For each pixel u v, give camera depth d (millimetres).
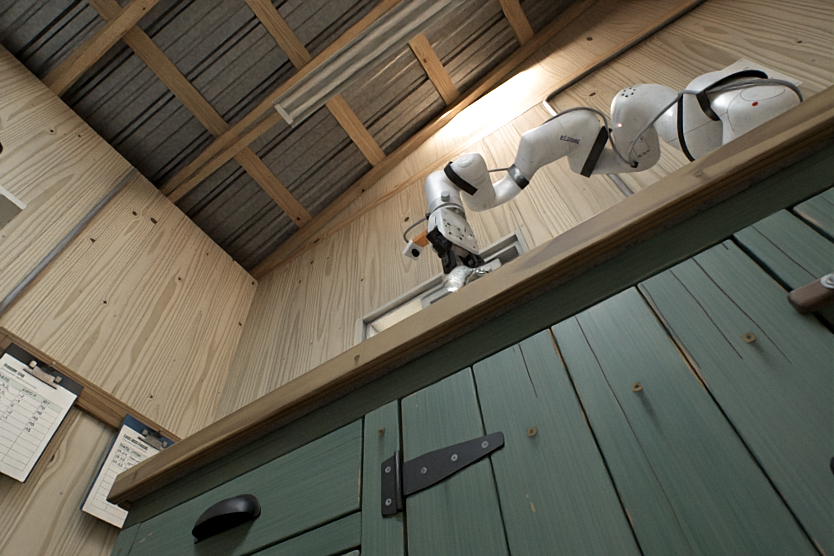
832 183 398
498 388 460
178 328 1947
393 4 2328
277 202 2563
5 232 1512
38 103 1876
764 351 341
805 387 311
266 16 2191
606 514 330
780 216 405
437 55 2510
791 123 426
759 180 443
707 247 431
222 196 2484
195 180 2232
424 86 2558
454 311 526
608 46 2076
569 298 484
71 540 1262
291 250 2604
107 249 1829
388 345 553
